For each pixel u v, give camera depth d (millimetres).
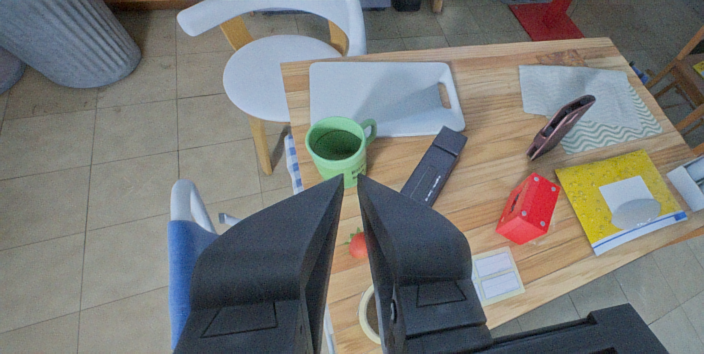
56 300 991
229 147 1369
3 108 1203
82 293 1017
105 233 1109
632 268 1613
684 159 745
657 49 2689
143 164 1246
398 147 560
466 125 621
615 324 78
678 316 1553
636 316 82
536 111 686
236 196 1285
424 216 91
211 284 56
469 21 2197
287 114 1009
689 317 1567
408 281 71
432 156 489
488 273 496
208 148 1343
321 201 95
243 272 58
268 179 1350
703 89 1749
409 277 71
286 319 59
